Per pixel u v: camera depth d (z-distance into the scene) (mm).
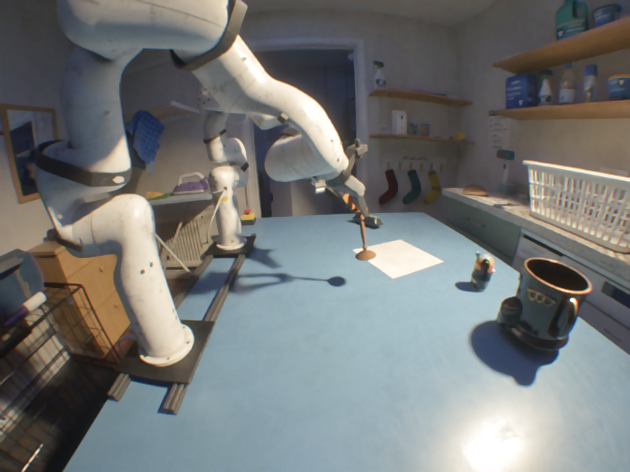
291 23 1444
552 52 629
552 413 224
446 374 364
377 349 449
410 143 1849
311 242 1015
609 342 297
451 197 1206
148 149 1330
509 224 830
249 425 300
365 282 698
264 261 857
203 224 2012
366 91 1668
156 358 374
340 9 1405
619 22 305
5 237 714
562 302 290
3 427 490
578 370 273
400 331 492
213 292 667
